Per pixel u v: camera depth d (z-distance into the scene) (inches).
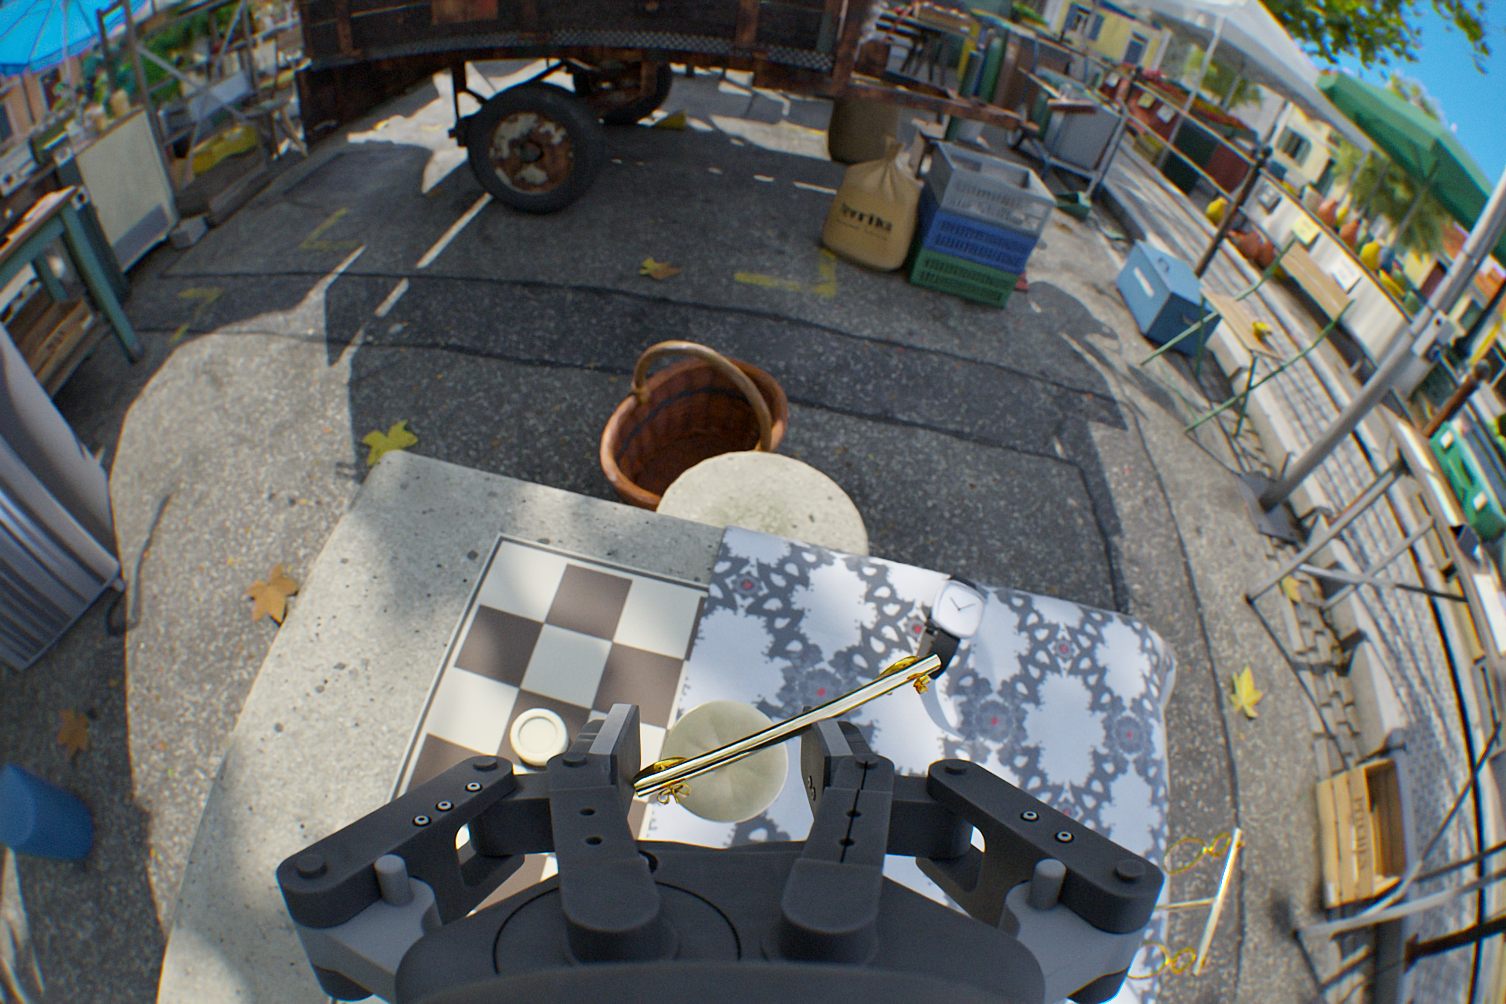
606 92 95.02
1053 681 15.89
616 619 15.72
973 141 103.11
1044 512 58.82
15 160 81.74
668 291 73.25
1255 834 37.75
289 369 58.72
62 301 45.24
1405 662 46.25
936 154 72.78
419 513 16.84
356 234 77.77
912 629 16.50
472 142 71.95
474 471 18.15
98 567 35.26
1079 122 114.27
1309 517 63.67
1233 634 52.00
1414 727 39.79
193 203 78.76
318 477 50.45
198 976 7.36
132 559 40.91
